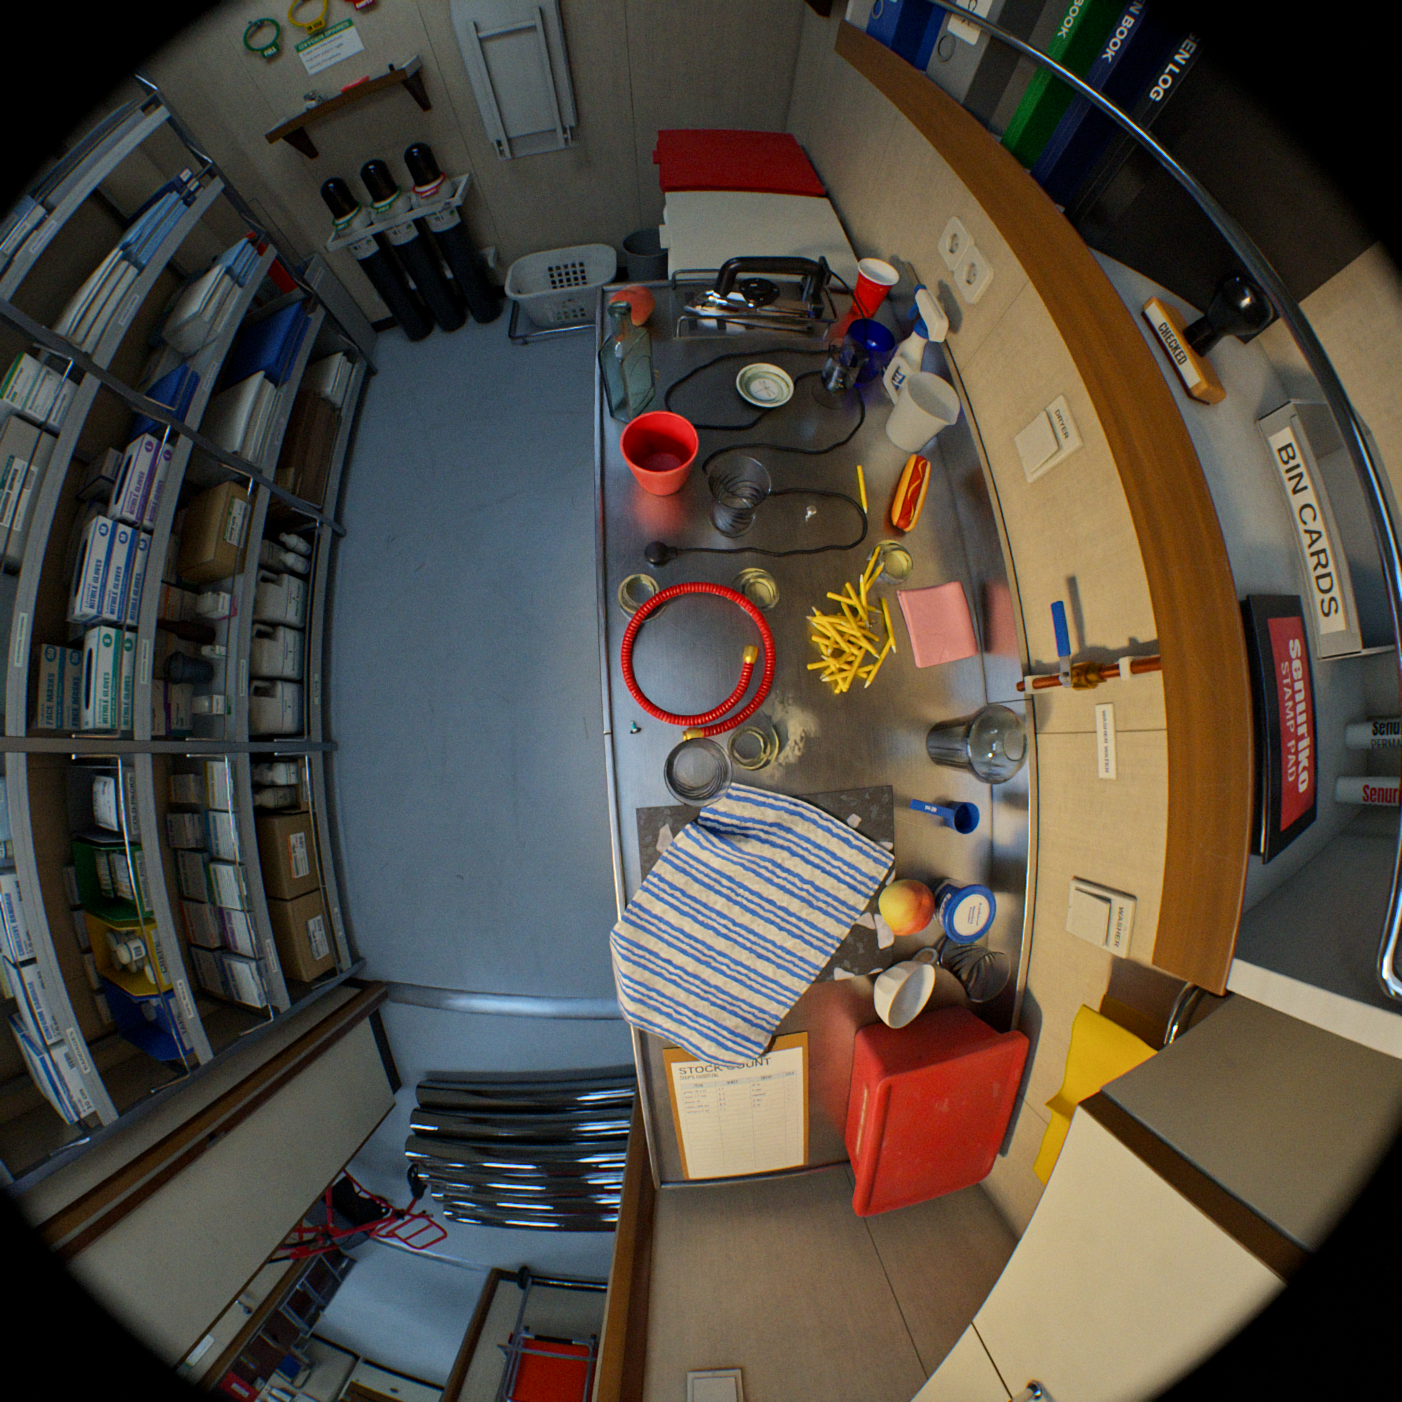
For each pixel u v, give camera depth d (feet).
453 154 3.031
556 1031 5.058
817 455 2.386
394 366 5.656
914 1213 1.721
